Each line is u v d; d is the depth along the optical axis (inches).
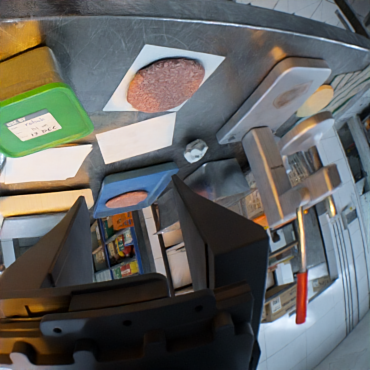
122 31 12.86
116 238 156.78
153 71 14.85
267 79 17.36
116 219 124.17
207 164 29.56
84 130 14.62
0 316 4.09
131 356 3.02
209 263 3.79
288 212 18.17
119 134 20.84
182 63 14.66
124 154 23.92
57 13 11.77
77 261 5.49
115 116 18.85
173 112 19.59
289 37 14.22
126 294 3.46
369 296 86.64
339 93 21.90
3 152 14.84
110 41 13.30
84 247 6.04
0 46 12.56
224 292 3.08
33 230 29.89
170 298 3.05
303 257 15.28
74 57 13.86
